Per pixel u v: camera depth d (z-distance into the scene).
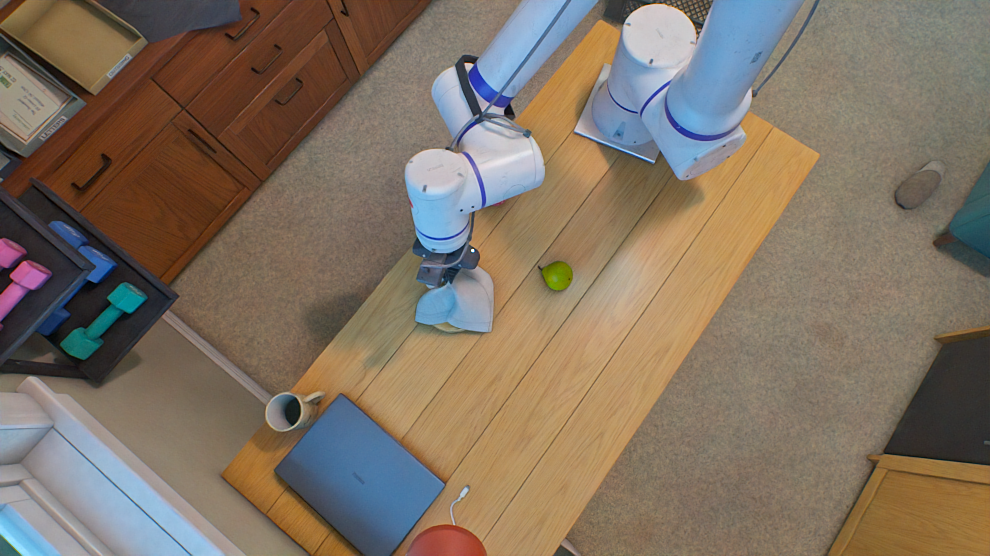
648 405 1.189
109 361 1.109
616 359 1.214
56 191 1.379
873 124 2.188
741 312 2.001
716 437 1.892
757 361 1.956
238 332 1.991
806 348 1.967
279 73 1.778
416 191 0.801
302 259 2.059
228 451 1.301
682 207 1.303
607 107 1.274
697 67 0.870
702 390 1.932
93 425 0.969
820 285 2.024
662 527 1.821
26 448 0.885
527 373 1.207
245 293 2.027
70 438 0.900
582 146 1.344
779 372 1.946
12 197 0.942
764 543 1.808
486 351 1.220
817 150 2.160
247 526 1.053
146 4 1.414
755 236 1.284
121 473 0.886
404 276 1.264
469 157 0.841
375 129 2.193
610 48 1.413
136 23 1.396
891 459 1.722
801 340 1.974
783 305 2.006
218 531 0.942
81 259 0.898
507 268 1.267
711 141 1.013
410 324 1.236
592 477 1.153
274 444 1.173
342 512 1.114
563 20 0.749
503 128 0.869
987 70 2.246
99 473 0.886
